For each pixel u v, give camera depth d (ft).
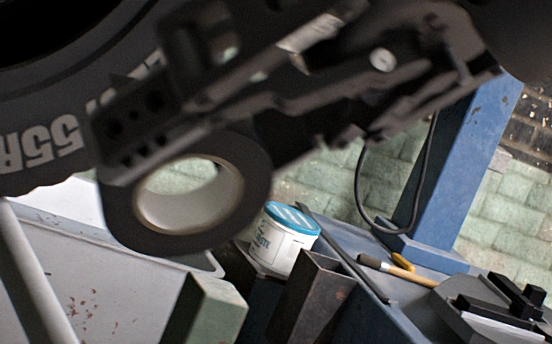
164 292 9.518
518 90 10.875
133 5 4.365
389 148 11.676
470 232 12.290
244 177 1.525
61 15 4.955
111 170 1.393
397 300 9.747
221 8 1.275
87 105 4.367
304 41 1.236
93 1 4.989
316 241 10.381
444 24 1.363
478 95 10.749
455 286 9.734
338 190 11.633
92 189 10.326
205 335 3.454
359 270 9.940
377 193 11.790
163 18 1.276
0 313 9.109
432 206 10.940
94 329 9.412
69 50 4.338
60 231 9.043
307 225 10.251
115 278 9.341
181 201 1.586
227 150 1.489
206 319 3.440
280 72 1.329
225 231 1.579
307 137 1.579
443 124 10.998
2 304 9.092
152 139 1.365
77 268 9.209
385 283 10.014
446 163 10.854
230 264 11.487
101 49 4.364
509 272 12.612
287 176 11.412
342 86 1.340
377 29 1.298
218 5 1.266
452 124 10.894
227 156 1.496
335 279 9.707
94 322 9.394
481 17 1.265
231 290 3.520
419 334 9.232
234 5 1.241
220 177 1.577
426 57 1.346
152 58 4.395
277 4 1.251
